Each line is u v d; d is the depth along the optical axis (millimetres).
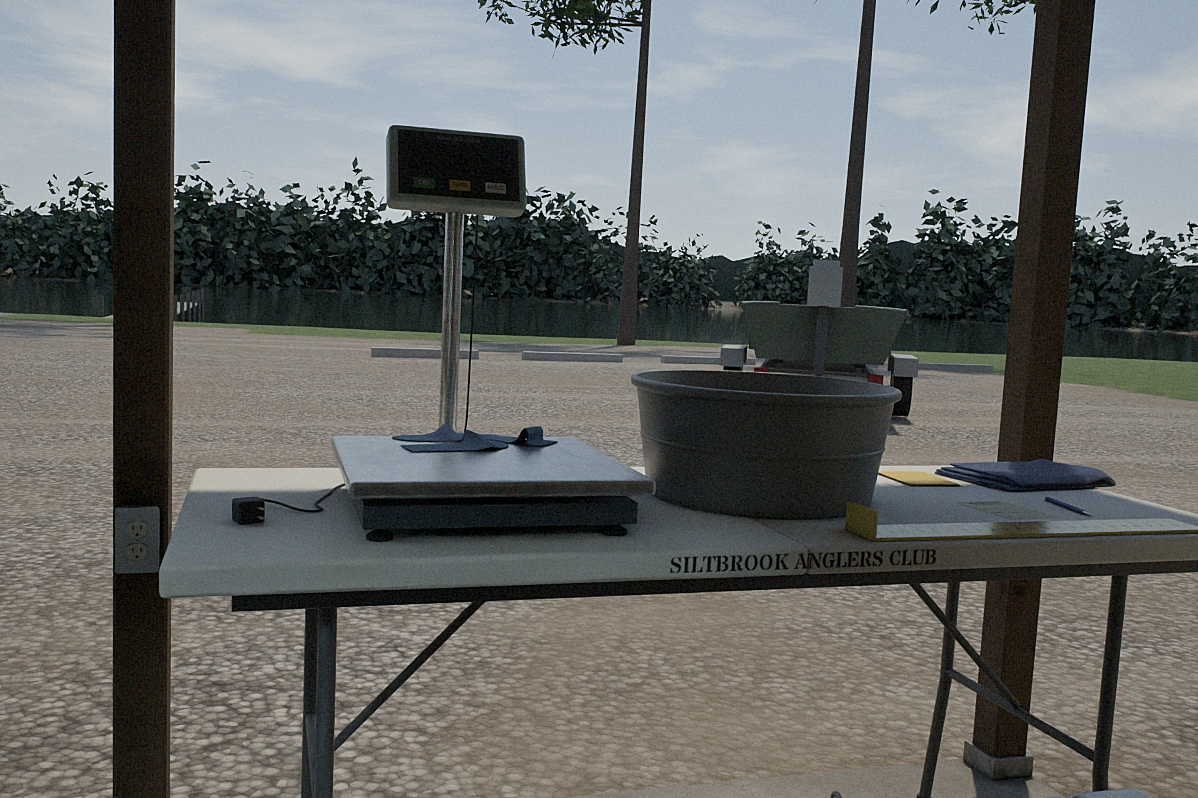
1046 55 2342
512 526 1450
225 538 1386
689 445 1697
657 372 1970
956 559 1569
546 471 1509
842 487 1691
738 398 1628
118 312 1823
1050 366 2393
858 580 1580
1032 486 2052
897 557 1539
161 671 1909
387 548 1374
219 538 1384
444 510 1419
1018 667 2461
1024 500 1937
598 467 1564
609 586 1465
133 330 1833
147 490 1868
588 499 1501
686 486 1718
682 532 1546
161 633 1902
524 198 1864
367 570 1317
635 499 1774
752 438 1646
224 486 1720
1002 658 2452
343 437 1738
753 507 1671
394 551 1360
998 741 2468
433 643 1688
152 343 1844
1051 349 2389
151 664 1903
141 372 1844
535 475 1473
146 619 1892
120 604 1876
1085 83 2336
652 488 1481
